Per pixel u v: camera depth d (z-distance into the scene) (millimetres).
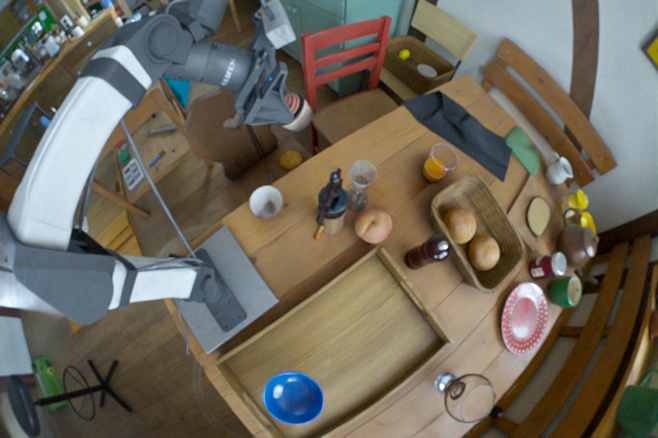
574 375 443
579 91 540
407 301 514
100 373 1042
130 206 1184
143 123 1325
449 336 442
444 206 580
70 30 915
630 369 210
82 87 112
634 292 380
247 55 252
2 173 954
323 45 717
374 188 602
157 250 1318
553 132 764
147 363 1104
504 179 610
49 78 949
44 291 98
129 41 121
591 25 299
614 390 246
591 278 413
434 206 513
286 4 1210
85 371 1028
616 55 276
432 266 544
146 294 264
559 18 408
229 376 442
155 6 2316
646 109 259
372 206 588
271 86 260
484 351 476
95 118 131
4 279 1172
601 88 428
